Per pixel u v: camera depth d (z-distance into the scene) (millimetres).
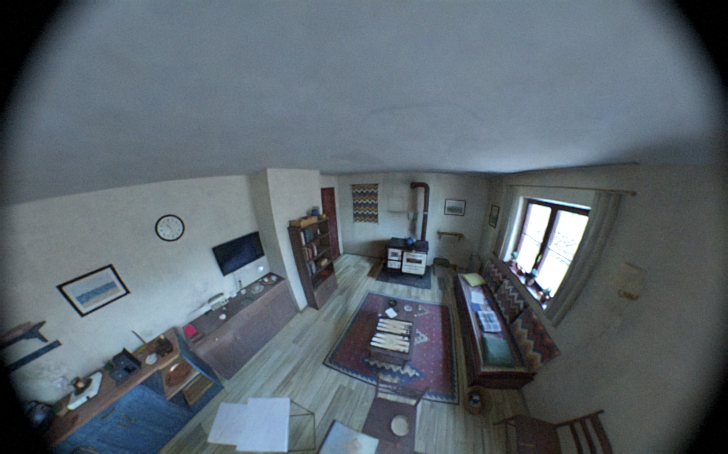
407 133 772
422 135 785
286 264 1974
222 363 963
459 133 665
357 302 2607
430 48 179
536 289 1169
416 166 2201
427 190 2909
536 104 240
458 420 736
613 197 319
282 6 79
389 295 2761
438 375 1237
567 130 278
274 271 2156
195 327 915
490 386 911
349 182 3819
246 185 1657
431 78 280
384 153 1357
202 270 1170
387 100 422
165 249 790
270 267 2170
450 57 192
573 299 574
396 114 534
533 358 740
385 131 754
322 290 2471
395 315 1782
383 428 613
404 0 87
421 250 2989
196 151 492
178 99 162
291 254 2061
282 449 338
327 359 1519
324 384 1203
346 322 2153
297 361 1441
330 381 1245
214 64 133
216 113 292
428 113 498
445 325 1943
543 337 749
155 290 669
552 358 595
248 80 218
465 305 1886
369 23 132
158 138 245
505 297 1537
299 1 78
